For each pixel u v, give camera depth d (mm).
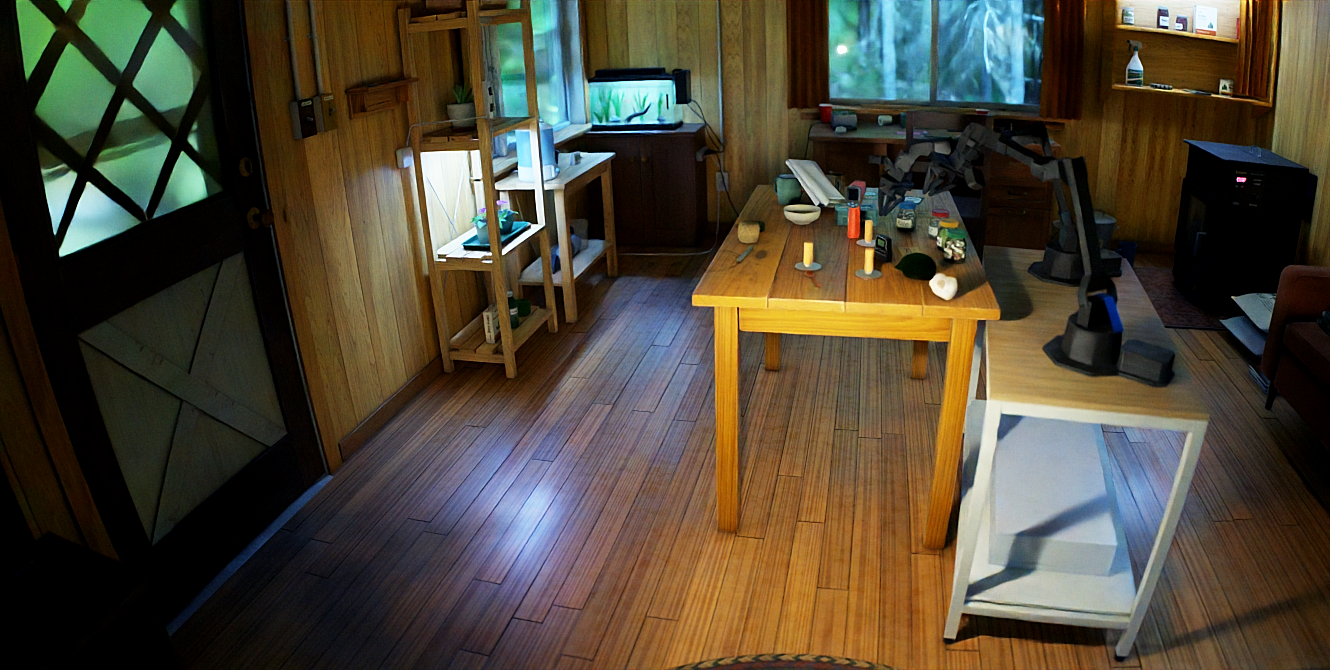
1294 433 2382
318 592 2001
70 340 1531
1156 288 3839
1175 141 4155
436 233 3242
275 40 2169
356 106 2574
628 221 4842
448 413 2976
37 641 1077
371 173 2752
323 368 2541
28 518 1385
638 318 3804
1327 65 3062
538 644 1832
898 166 2136
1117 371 1512
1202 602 1710
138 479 1760
